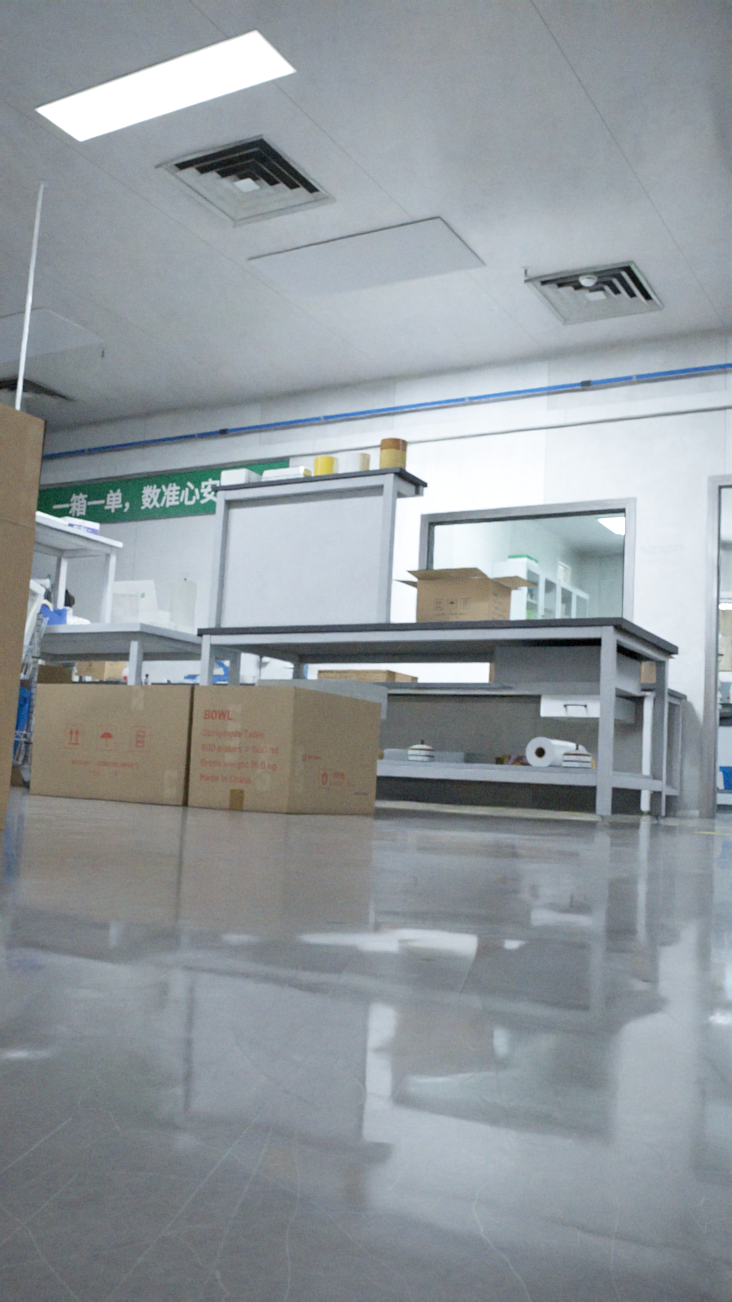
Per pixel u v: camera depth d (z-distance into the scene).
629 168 5.321
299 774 3.213
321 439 8.472
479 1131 0.307
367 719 3.584
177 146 5.348
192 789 3.311
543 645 4.393
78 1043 0.381
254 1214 0.239
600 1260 0.224
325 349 7.817
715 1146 0.303
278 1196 0.250
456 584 4.459
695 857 1.910
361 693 4.549
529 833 2.656
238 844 1.582
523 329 7.286
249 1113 0.312
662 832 3.314
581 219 5.833
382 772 4.141
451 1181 0.266
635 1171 0.280
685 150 5.139
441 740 7.718
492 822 3.437
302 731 3.226
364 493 4.380
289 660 5.121
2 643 1.582
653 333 7.223
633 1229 0.241
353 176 5.541
